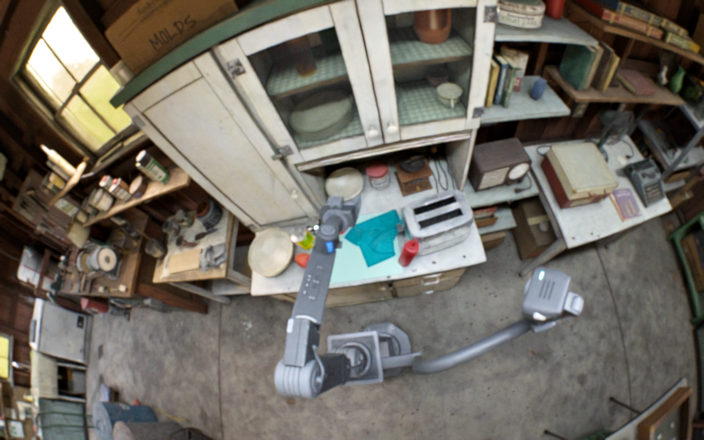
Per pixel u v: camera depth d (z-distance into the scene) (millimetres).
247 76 518
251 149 740
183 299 1716
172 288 1677
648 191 897
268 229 1119
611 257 1437
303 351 400
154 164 945
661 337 944
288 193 968
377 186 1173
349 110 803
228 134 672
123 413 1151
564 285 304
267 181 889
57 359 1488
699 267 836
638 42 619
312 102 879
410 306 1692
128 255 1347
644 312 1120
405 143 811
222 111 598
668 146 849
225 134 669
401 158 1085
